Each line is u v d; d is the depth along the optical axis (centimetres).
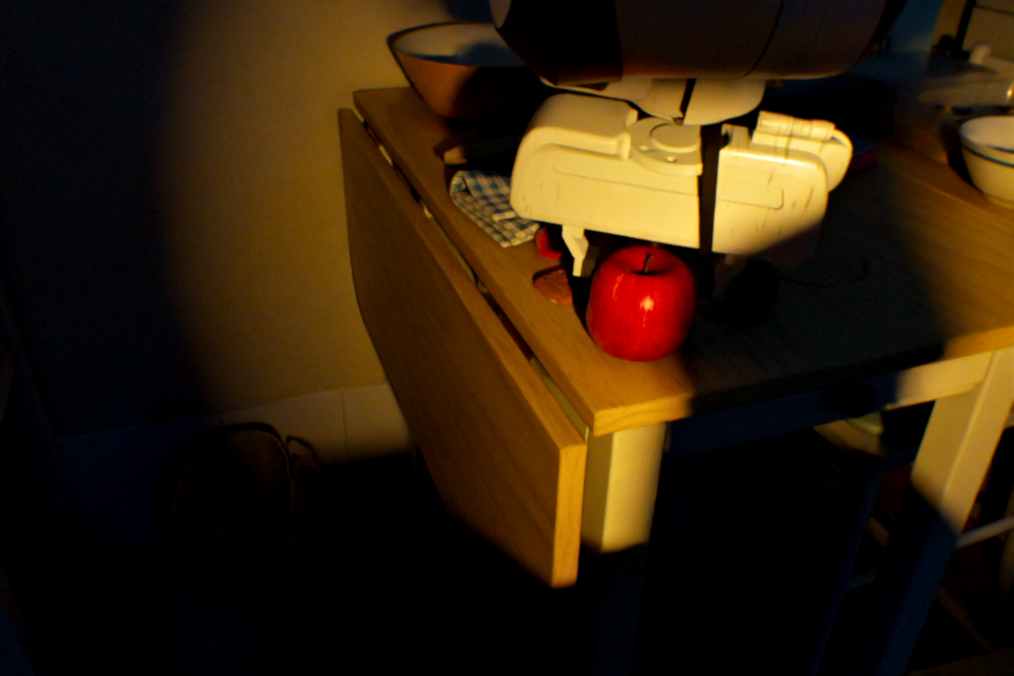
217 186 121.0
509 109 100.8
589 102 54.4
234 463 133.4
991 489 149.5
